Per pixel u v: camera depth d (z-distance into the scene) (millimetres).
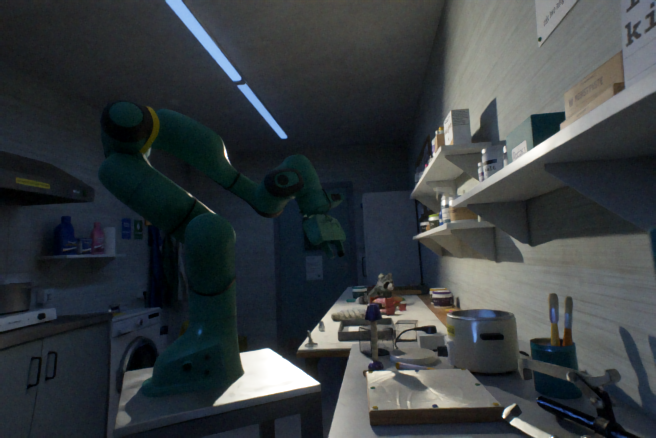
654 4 461
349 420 759
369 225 4308
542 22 1056
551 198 1062
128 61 2790
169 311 4597
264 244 5126
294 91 3406
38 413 2202
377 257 4269
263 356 1147
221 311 950
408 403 761
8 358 2046
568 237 983
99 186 3563
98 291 3473
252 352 1203
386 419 732
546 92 1058
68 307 3147
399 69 3105
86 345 2503
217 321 943
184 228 1008
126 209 3921
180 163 5065
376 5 2295
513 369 981
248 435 2818
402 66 3058
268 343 5006
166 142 1038
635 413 768
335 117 4095
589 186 673
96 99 3400
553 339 892
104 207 3610
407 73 3182
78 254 3124
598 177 673
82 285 3297
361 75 3169
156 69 2918
